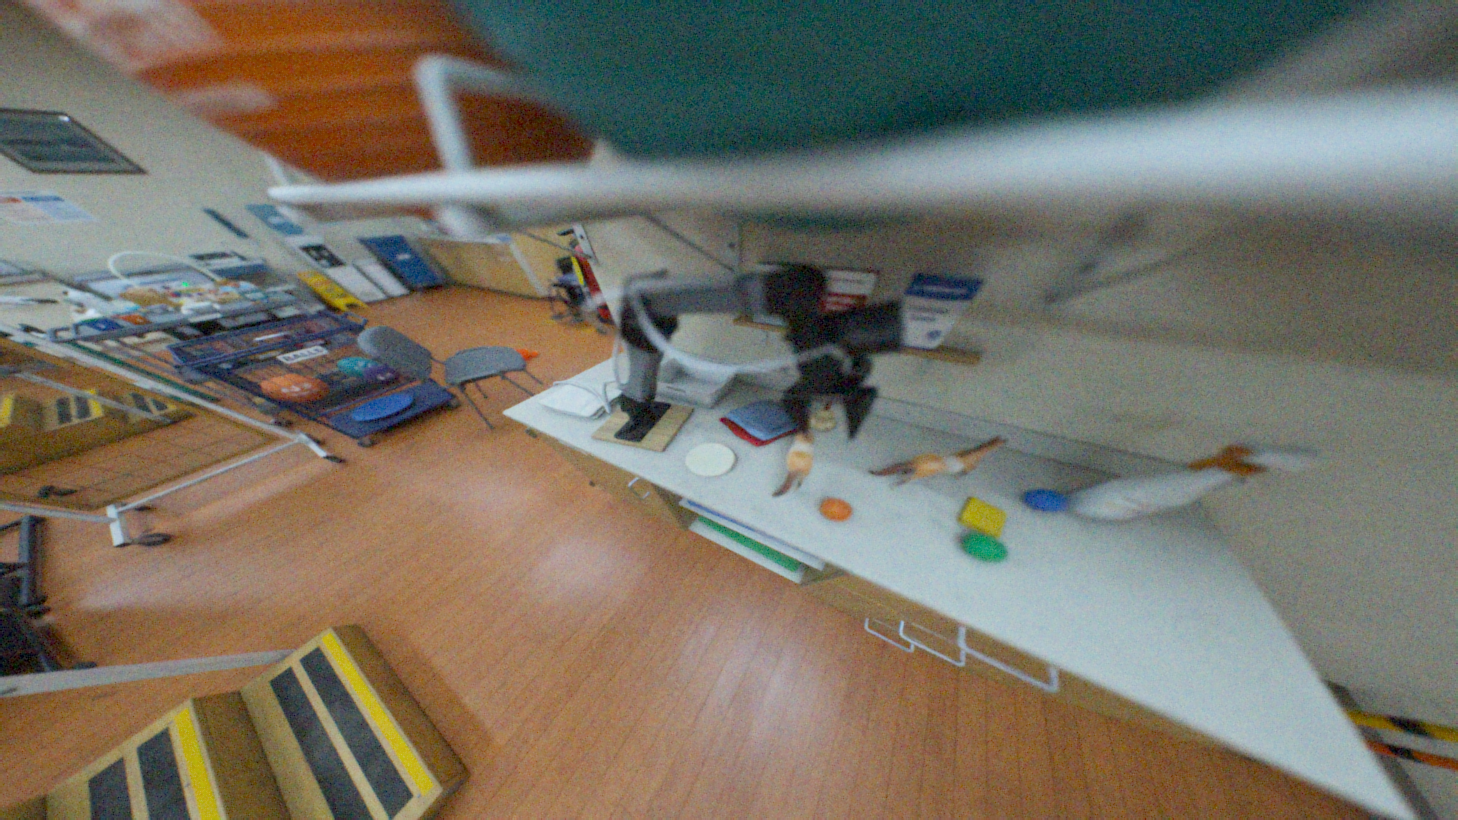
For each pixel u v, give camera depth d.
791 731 0.834
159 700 0.919
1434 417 0.369
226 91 0.224
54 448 1.143
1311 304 0.344
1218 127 0.079
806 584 0.921
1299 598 0.660
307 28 0.199
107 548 1.326
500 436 1.862
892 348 0.310
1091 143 0.088
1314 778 0.302
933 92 0.093
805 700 0.883
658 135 0.134
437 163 0.290
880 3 0.074
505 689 0.919
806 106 0.102
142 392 1.229
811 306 0.298
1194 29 0.080
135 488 1.320
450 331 3.279
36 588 1.179
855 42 0.082
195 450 1.401
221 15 0.189
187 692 0.932
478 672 0.953
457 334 3.205
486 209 0.258
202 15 0.189
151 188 2.881
